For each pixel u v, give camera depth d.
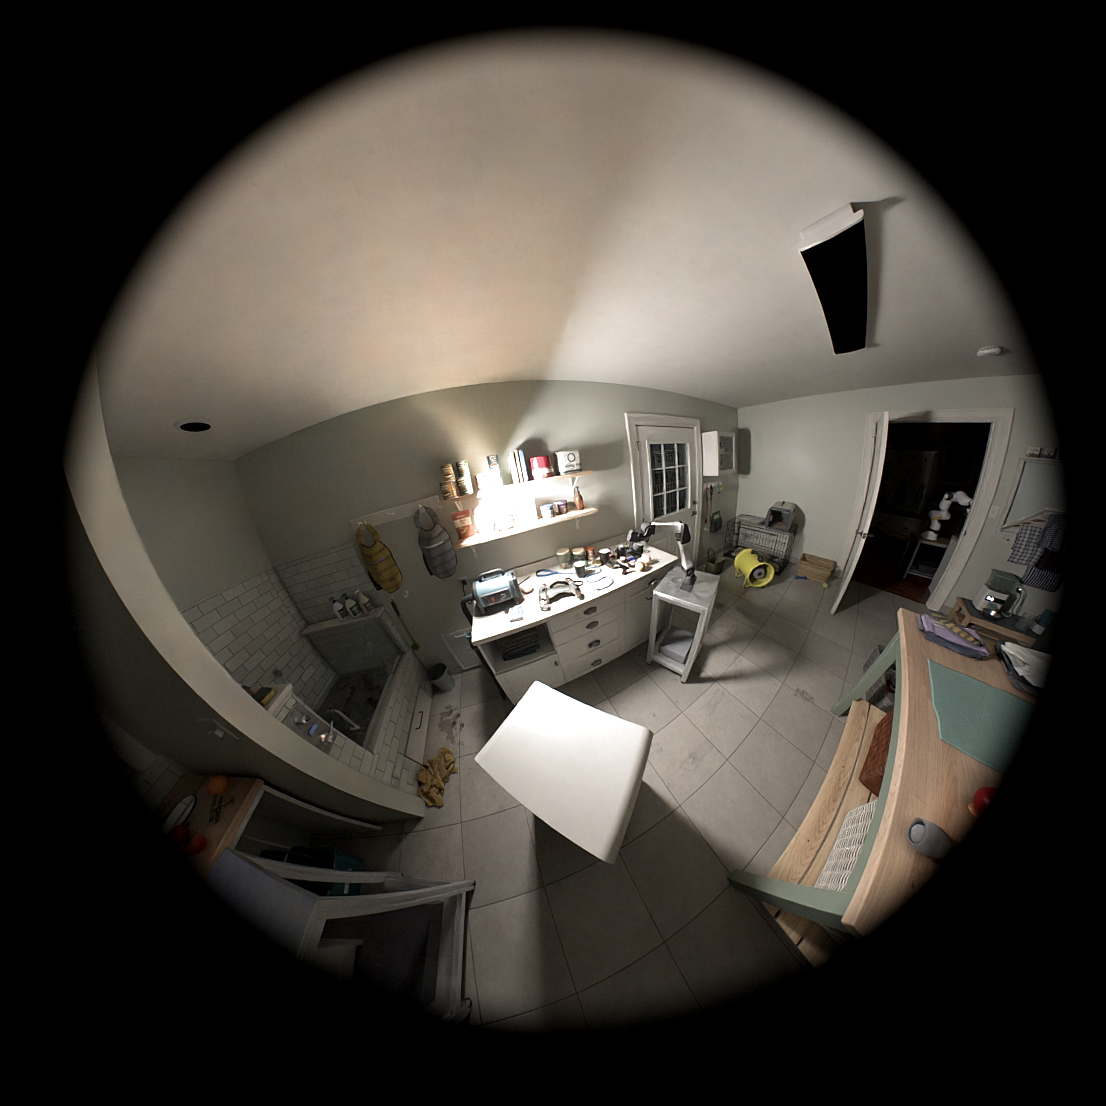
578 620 1.195
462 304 0.466
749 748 0.625
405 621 1.295
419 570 1.268
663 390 1.678
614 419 1.561
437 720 1.112
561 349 0.906
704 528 2.477
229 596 0.418
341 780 0.305
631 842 0.401
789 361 0.808
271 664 0.546
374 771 0.476
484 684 1.460
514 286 0.442
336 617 1.042
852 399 0.933
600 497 1.694
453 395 1.080
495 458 1.197
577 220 0.235
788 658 1.005
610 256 0.350
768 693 0.859
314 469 0.816
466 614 1.170
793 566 1.967
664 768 0.701
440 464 1.169
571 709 0.572
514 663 1.149
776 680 0.909
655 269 0.387
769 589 1.774
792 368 0.886
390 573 1.129
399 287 0.310
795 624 1.236
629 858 0.337
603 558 1.520
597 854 0.180
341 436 0.852
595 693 1.288
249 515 0.623
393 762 0.608
